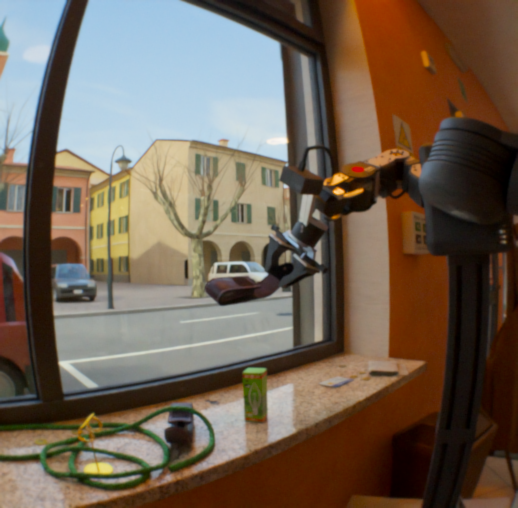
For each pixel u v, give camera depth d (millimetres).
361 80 1205
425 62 1619
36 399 623
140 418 699
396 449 1109
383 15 1366
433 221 451
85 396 680
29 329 630
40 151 629
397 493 1087
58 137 654
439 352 1512
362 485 1084
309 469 885
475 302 462
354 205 761
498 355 1383
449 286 479
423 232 1273
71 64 657
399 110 1318
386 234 1172
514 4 1597
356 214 1251
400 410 1247
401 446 1086
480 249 422
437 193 342
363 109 1210
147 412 736
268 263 792
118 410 725
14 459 438
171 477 470
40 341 625
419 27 1727
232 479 710
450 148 331
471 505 613
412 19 1665
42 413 608
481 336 456
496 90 3026
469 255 465
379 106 1199
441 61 1916
